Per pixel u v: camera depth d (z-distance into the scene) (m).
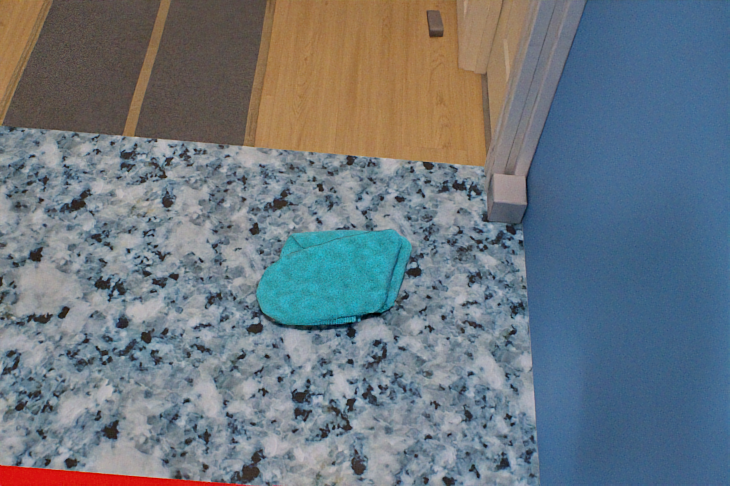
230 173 0.878
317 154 0.901
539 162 0.800
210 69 2.268
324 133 2.155
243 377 0.736
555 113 0.749
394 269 0.793
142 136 2.104
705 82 0.419
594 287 0.583
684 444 0.408
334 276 0.768
